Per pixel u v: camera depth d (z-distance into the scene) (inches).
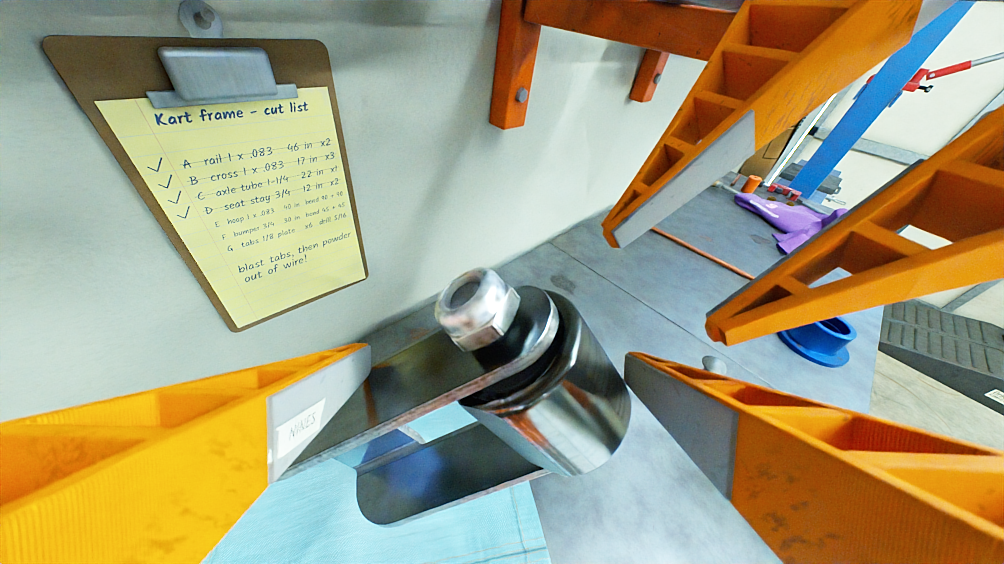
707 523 13.70
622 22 10.94
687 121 3.71
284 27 9.63
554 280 24.11
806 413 2.04
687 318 22.72
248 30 9.16
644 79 23.68
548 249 26.93
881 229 2.22
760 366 20.28
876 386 65.94
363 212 14.88
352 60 11.26
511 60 14.40
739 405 2.12
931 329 74.74
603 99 22.90
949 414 62.91
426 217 17.70
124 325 11.06
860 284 2.17
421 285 20.66
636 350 20.10
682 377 2.74
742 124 3.21
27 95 7.38
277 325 15.12
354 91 11.84
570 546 12.60
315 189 12.53
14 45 6.95
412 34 12.10
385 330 19.09
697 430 2.41
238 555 11.28
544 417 2.70
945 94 70.14
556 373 2.63
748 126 3.25
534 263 25.34
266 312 14.02
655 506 13.94
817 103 3.43
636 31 10.75
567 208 28.44
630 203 3.68
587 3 11.49
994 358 66.63
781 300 2.40
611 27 11.24
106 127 8.23
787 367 20.47
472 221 20.56
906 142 76.20
